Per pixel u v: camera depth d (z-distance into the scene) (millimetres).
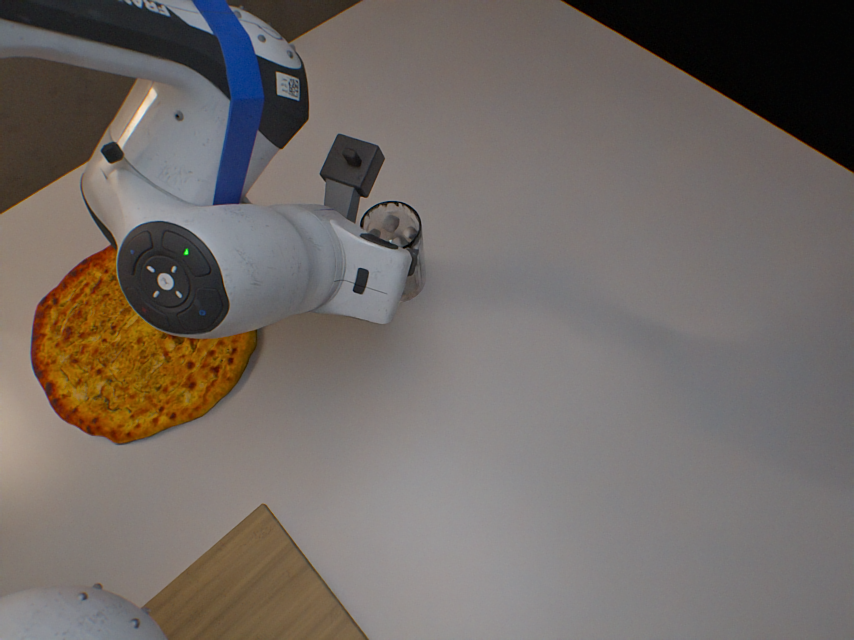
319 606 549
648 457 619
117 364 679
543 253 746
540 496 603
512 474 615
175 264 308
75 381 672
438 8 992
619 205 779
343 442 637
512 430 637
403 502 604
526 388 660
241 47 311
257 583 560
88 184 357
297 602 551
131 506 610
